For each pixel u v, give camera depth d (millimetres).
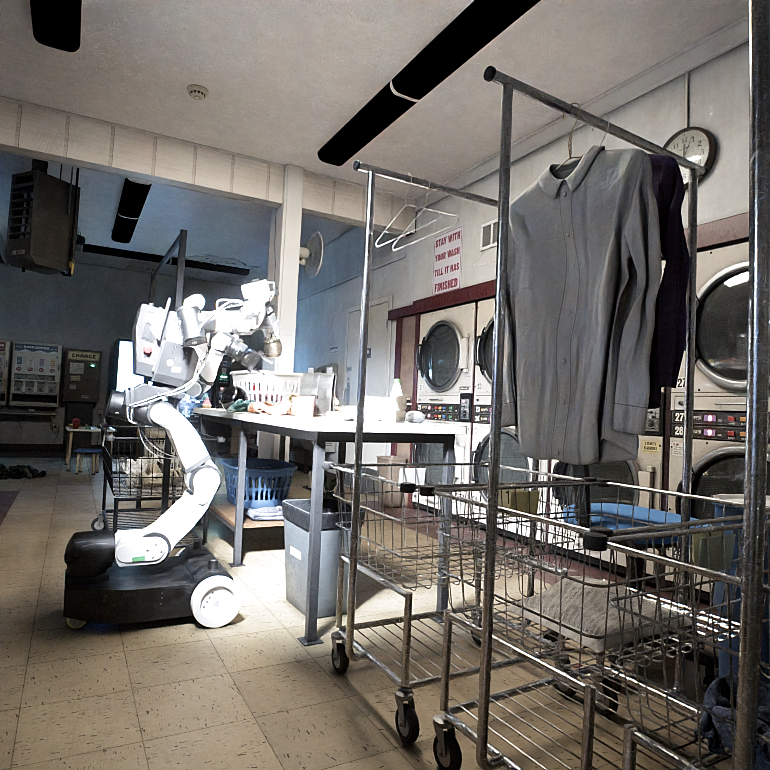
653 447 3130
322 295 7571
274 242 5025
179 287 2881
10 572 2837
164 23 3071
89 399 8907
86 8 2963
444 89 3614
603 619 1295
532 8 2835
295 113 4002
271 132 4302
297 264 4878
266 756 1462
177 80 3633
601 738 1610
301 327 8203
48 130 4039
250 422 3067
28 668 1856
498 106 3786
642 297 1189
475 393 4552
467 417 4626
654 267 1174
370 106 3776
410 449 5342
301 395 2837
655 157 1298
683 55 3092
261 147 4565
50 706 1636
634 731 927
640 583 2142
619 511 2248
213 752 1466
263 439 4986
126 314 9539
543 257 1449
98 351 8977
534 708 1767
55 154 4060
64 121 4089
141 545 2328
